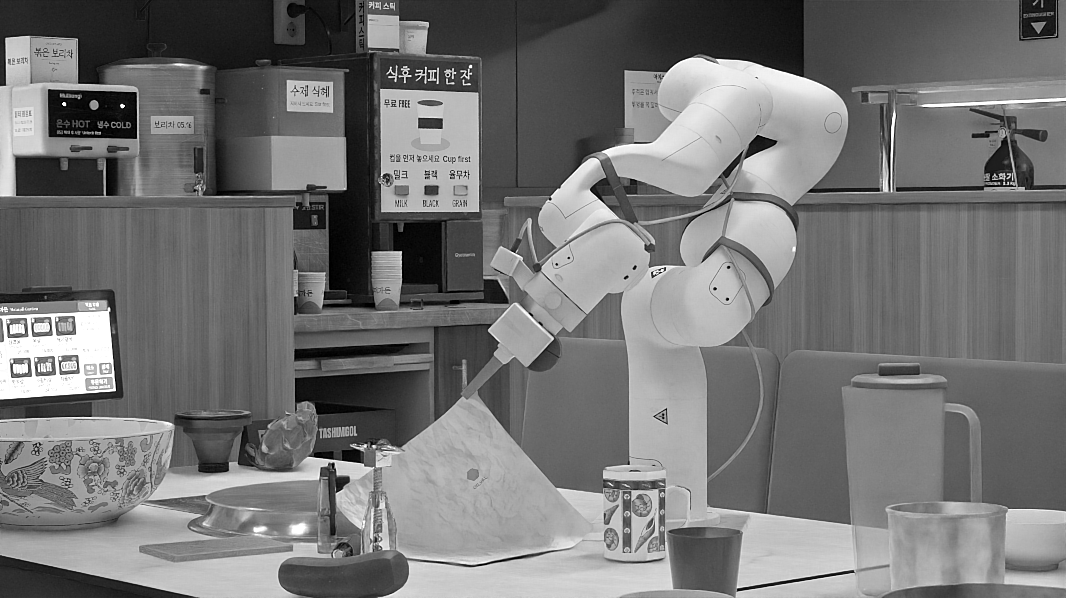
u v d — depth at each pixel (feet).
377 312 17.225
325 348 18.193
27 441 9.285
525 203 13.488
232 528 9.337
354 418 17.560
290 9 18.874
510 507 8.938
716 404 12.302
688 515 8.641
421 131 18.231
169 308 11.879
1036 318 10.868
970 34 21.682
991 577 6.868
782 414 11.954
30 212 11.339
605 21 21.405
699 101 9.194
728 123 9.132
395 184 18.072
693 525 9.224
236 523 9.342
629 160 9.020
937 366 11.252
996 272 11.032
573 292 8.619
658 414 9.245
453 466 8.814
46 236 11.400
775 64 22.938
